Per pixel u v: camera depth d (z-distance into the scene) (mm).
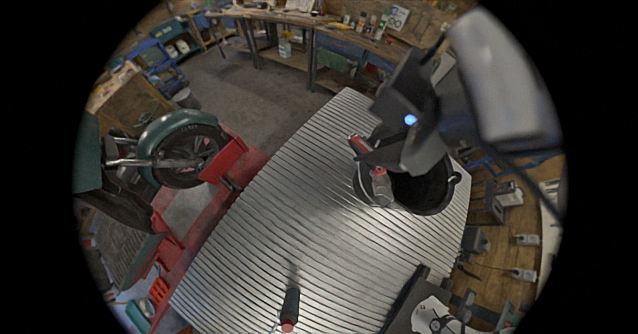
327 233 482
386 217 522
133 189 404
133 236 301
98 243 241
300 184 524
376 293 428
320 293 413
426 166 104
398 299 424
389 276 452
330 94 1674
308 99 1601
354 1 694
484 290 586
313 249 471
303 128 600
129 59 613
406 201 427
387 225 513
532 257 392
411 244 498
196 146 496
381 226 509
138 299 390
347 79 1365
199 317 316
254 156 774
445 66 1513
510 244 598
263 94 1565
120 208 255
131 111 668
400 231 510
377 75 1573
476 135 64
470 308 486
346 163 574
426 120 105
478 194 1187
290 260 440
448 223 546
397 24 714
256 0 912
